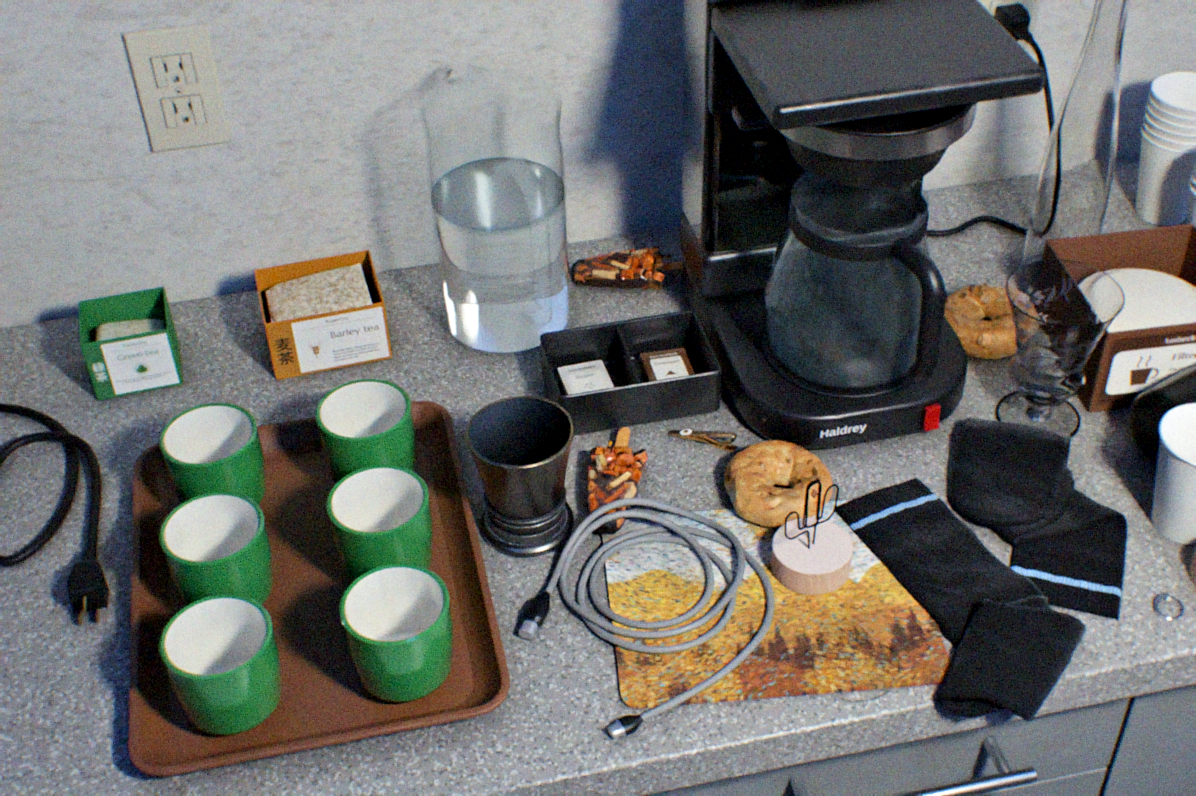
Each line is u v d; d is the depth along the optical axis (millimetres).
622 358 1304
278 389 1323
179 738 1036
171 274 1426
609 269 1411
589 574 1140
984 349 1312
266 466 1243
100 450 1270
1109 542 1147
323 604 1125
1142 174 1454
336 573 1149
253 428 1162
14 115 1292
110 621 1123
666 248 1468
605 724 1037
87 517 1209
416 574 1048
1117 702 1161
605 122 1420
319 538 1178
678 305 1398
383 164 1399
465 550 1149
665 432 1264
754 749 1030
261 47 1300
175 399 1318
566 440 1138
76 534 1194
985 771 1184
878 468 1222
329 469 1196
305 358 1326
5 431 1292
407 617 1077
